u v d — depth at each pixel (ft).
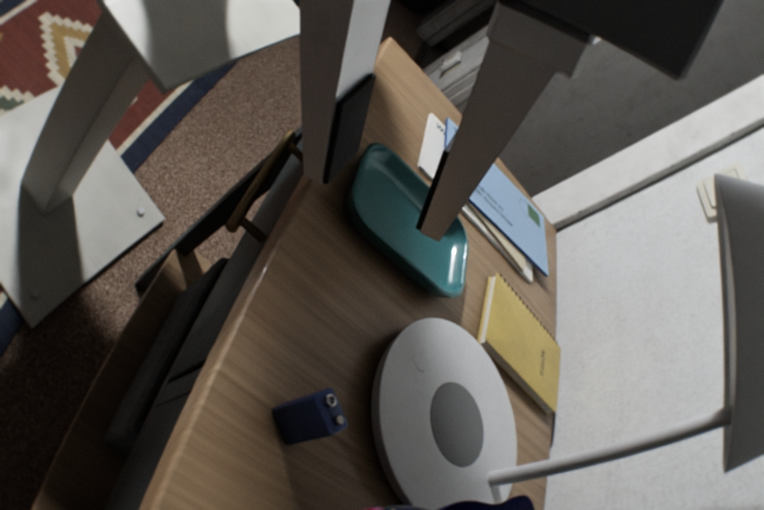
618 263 2.335
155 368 2.447
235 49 2.122
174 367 1.516
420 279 1.610
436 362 1.495
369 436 1.287
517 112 0.429
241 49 2.150
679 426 1.123
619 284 2.249
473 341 1.670
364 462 1.240
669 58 0.291
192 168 4.548
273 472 1.053
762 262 0.741
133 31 1.739
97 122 2.641
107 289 3.551
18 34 3.504
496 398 1.648
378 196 1.672
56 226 3.338
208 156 4.734
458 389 1.521
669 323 1.905
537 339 2.034
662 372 1.789
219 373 1.061
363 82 0.542
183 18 1.958
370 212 1.611
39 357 2.966
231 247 4.555
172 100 4.619
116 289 3.607
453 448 1.406
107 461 2.433
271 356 1.175
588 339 2.186
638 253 2.275
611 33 0.301
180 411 1.218
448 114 2.325
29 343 2.944
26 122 3.363
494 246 2.145
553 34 0.357
